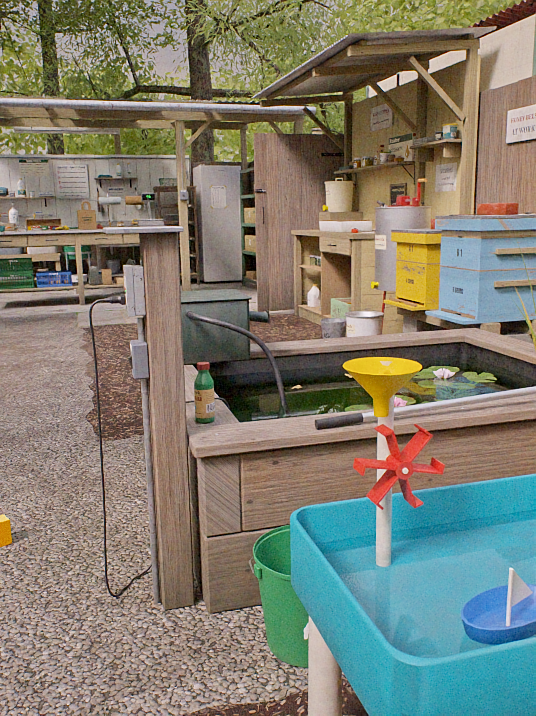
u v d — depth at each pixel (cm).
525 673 87.1
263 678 155.1
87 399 393.3
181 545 179.5
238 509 176.0
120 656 163.8
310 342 296.8
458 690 84.6
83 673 158.0
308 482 180.0
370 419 181.7
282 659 160.1
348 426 180.3
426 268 422.2
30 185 981.0
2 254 938.7
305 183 685.1
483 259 366.2
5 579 199.7
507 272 371.9
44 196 972.2
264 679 154.8
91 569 204.3
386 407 112.3
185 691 151.4
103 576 200.1
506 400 201.7
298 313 691.3
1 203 975.2
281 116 796.8
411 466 114.7
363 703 94.5
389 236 487.6
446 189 510.1
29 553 214.8
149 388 173.6
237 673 157.0
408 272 444.9
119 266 999.6
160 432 171.8
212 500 173.5
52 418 356.3
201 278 1037.5
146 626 175.5
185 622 176.9
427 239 415.4
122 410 370.0
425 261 422.4
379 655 87.7
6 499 256.2
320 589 109.0
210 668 158.9
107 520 236.8
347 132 667.9
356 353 296.2
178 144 766.9
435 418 185.7
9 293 946.7
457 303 390.5
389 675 85.6
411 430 183.2
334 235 568.6
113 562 208.1
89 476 277.1
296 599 152.3
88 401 388.0
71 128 793.9
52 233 780.4
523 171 430.7
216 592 179.0
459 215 389.7
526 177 428.3
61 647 167.7
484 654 84.6
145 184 1024.4
